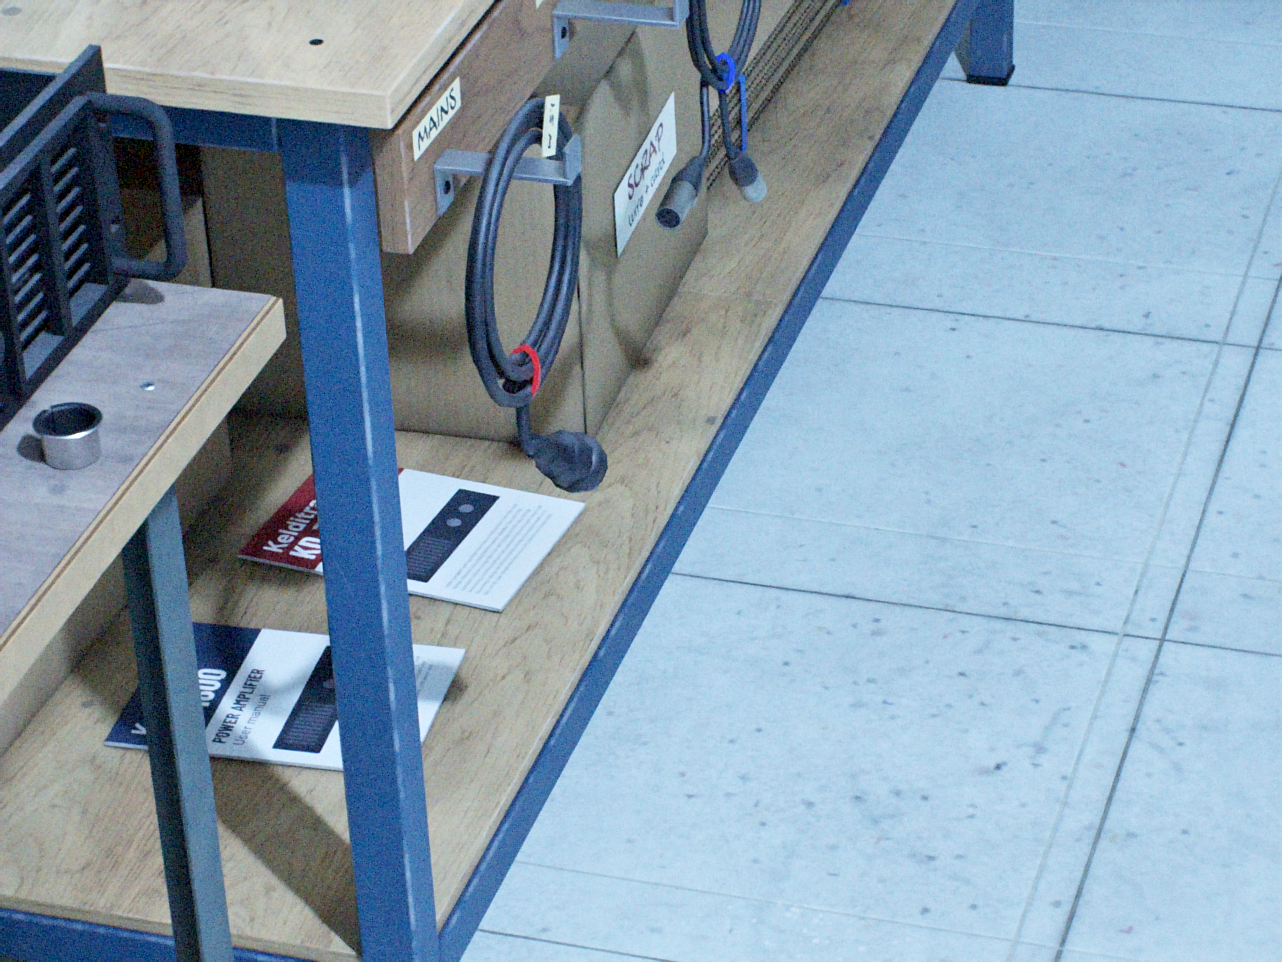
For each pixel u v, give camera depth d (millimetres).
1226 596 3072
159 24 2071
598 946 2709
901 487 3237
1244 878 2750
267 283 2901
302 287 2109
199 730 2081
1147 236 3617
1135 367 3401
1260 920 2707
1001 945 2693
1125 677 2978
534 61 2296
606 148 2856
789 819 2832
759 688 2983
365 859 2329
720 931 2719
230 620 2719
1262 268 3554
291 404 2957
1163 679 2973
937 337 3462
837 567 3131
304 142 2056
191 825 2087
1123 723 2924
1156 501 3202
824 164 3316
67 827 2509
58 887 2453
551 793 2872
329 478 2176
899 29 3555
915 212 3678
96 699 2638
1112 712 2937
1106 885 2749
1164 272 3553
